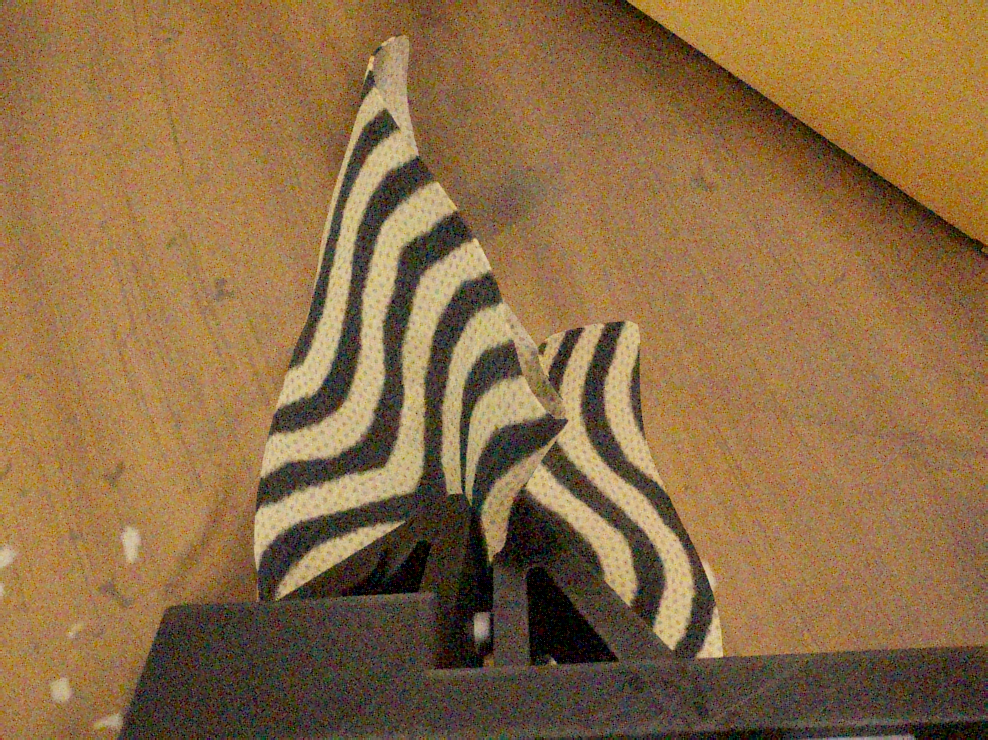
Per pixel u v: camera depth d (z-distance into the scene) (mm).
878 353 176
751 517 163
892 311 179
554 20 194
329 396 148
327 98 184
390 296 137
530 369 152
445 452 134
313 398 149
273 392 163
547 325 172
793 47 172
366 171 140
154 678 78
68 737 143
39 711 144
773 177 186
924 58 154
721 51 186
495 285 116
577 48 193
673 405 169
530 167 182
